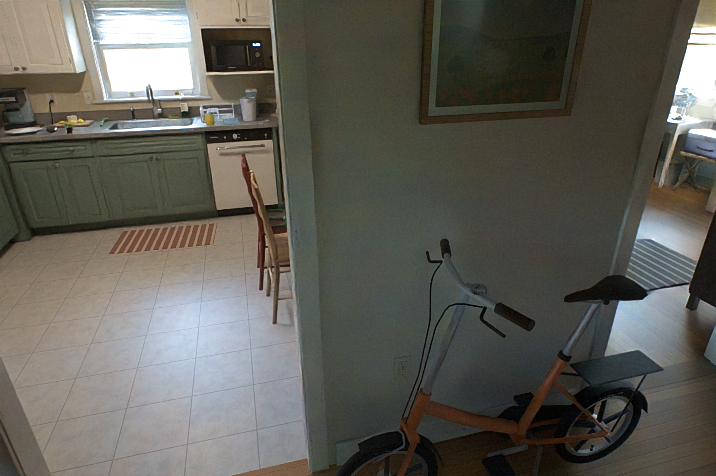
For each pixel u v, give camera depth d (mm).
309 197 1394
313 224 1434
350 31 1249
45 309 3021
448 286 1698
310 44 1236
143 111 4399
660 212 4529
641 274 3374
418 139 1429
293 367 2477
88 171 3962
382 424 1901
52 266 3581
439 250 1621
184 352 2601
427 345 1789
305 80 1253
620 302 3040
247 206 4462
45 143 3783
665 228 4164
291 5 1170
